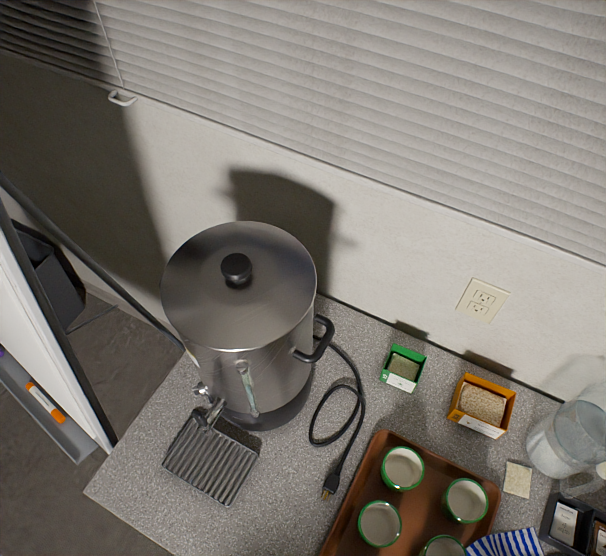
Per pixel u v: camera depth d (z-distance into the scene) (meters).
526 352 0.943
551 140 0.555
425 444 0.951
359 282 1.046
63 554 1.632
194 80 0.765
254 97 0.735
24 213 1.846
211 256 0.692
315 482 0.914
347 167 0.740
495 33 0.498
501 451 0.941
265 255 0.692
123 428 1.881
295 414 0.964
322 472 0.923
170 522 0.877
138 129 1.015
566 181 0.579
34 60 0.930
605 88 0.482
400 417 0.981
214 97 0.771
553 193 0.598
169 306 0.660
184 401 1.004
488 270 0.819
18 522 1.688
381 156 0.693
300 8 0.579
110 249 1.671
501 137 0.587
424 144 0.645
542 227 0.646
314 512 0.885
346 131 0.692
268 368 0.704
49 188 1.519
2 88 1.169
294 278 0.677
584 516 0.862
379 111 0.647
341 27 0.582
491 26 0.485
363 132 0.685
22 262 0.637
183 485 0.913
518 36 0.477
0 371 1.181
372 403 0.997
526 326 0.883
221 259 0.688
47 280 1.876
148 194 1.218
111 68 0.851
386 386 1.017
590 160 0.542
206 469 0.927
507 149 0.584
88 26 0.789
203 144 0.943
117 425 1.887
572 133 0.534
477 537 0.849
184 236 1.302
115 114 1.014
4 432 1.870
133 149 1.087
